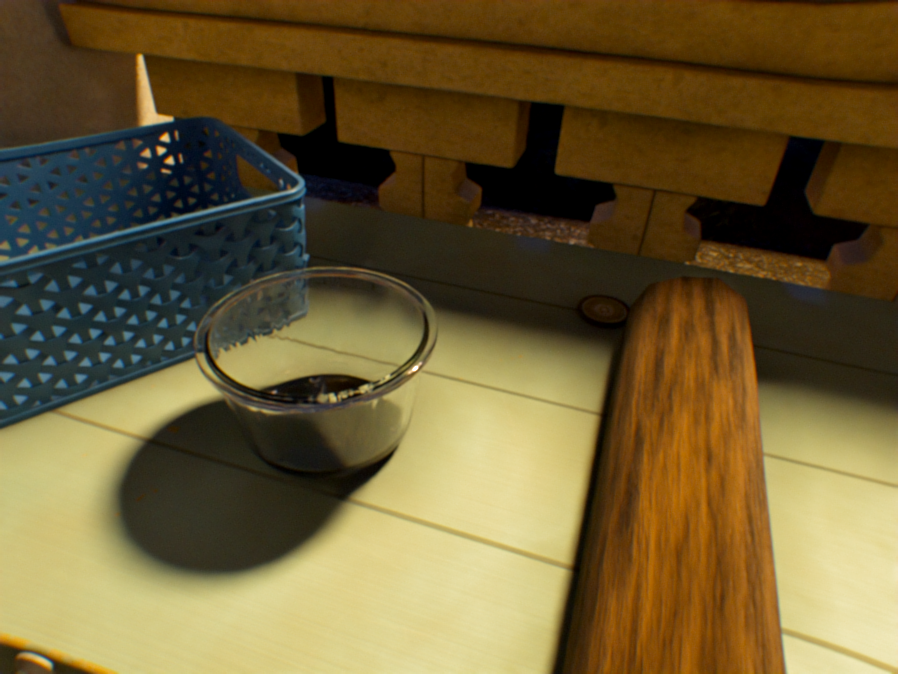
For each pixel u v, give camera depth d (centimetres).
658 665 22.7
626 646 23.8
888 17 48.5
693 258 66.8
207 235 41.4
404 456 38.8
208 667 28.2
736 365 37.2
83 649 28.7
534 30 56.8
